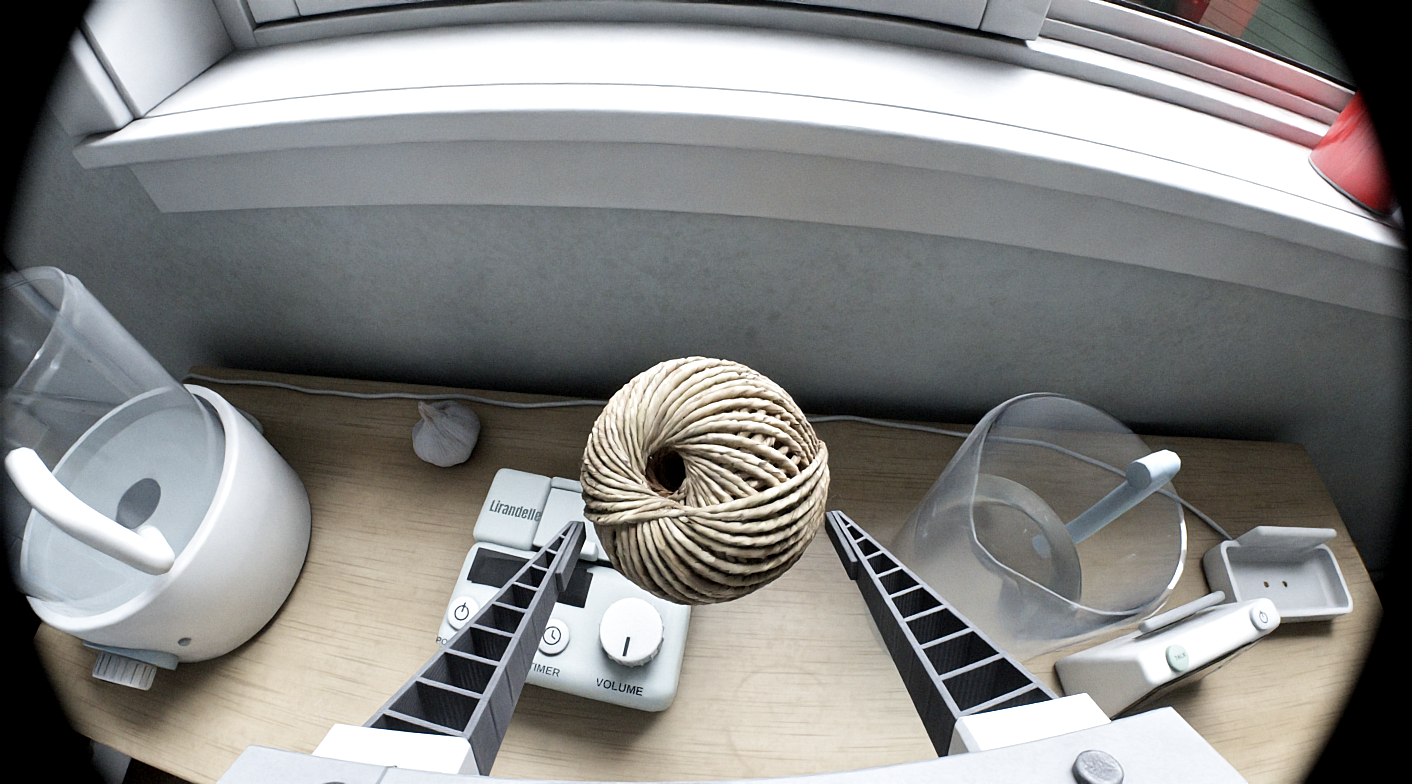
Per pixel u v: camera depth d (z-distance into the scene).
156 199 0.282
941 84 0.263
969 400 0.427
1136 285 0.312
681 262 0.332
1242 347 0.346
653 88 0.239
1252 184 0.236
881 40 0.301
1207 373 0.374
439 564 0.336
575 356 0.414
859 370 0.405
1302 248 0.254
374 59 0.271
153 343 0.436
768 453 0.143
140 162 0.240
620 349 0.404
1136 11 0.299
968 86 0.266
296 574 0.313
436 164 0.268
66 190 0.284
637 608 0.258
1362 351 0.331
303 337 0.415
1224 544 0.326
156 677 0.267
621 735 0.281
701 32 0.291
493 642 0.110
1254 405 0.404
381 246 0.331
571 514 0.302
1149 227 0.263
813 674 0.305
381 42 0.289
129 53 0.226
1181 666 0.225
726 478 0.141
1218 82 0.309
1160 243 0.270
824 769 0.272
